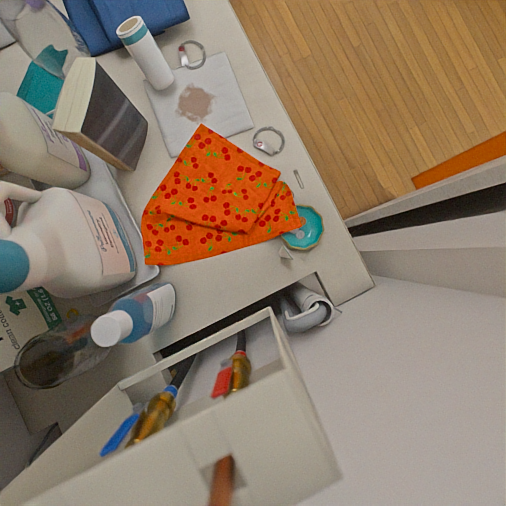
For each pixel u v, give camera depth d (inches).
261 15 59.50
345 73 59.02
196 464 7.44
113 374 21.07
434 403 8.35
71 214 15.56
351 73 59.02
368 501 6.62
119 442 10.27
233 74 21.78
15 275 11.28
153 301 16.42
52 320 20.34
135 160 21.23
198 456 7.43
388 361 11.44
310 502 7.28
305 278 40.73
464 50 59.18
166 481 7.41
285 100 58.80
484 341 9.87
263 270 21.36
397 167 58.26
